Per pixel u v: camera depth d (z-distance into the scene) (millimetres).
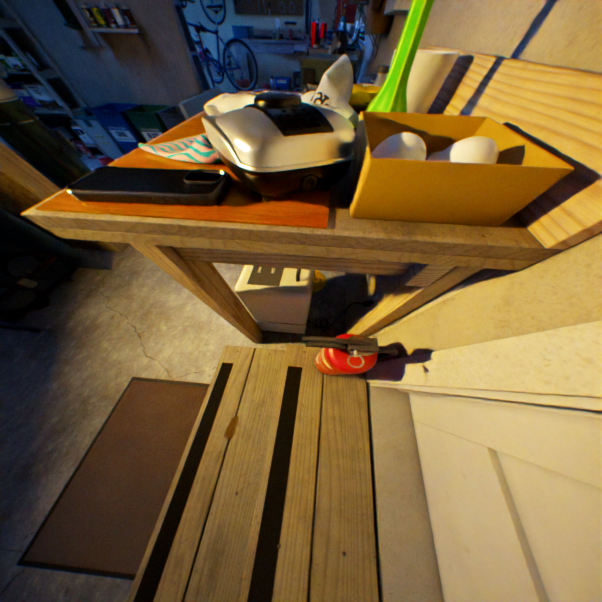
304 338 284
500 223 188
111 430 784
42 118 2306
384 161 145
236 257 304
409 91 328
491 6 309
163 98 2047
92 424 804
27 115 936
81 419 814
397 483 461
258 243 203
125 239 216
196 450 627
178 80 1908
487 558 302
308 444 509
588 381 143
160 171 222
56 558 595
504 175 147
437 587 376
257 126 146
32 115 974
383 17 925
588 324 147
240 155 160
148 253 279
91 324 1071
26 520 646
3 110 898
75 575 584
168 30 1629
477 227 192
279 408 556
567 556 229
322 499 450
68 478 708
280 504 443
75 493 677
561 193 168
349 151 175
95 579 580
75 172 1180
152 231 199
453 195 165
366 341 289
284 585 379
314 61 1585
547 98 190
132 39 1691
